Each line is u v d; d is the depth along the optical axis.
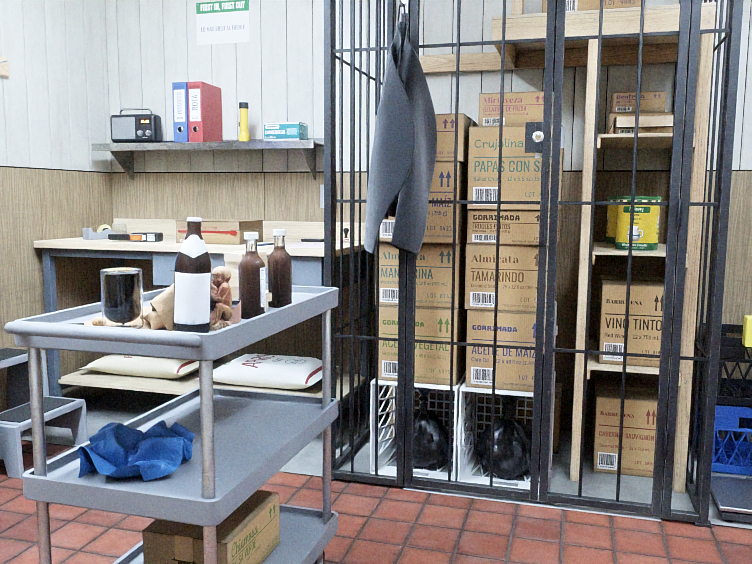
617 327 2.672
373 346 3.273
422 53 3.316
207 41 3.605
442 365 2.669
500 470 2.695
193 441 1.698
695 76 2.198
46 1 3.341
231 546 1.617
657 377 3.191
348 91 3.435
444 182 2.568
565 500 2.465
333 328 2.665
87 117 3.652
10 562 2.091
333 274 2.640
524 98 2.525
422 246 2.648
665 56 2.990
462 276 2.727
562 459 2.952
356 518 2.395
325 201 2.582
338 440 3.164
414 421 2.847
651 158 3.092
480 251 2.587
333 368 2.684
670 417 2.336
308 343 3.648
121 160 3.703
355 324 3.564
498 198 2.417
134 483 1.447
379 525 2.344
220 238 3.137
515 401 2.761
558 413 2.993
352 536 2.266
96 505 1.383
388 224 2.647
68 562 2.093
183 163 3.727
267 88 3.549
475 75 3.259
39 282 3.370
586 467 2.866
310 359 3.389
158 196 3.791
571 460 2.719
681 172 2.254
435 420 2.847
